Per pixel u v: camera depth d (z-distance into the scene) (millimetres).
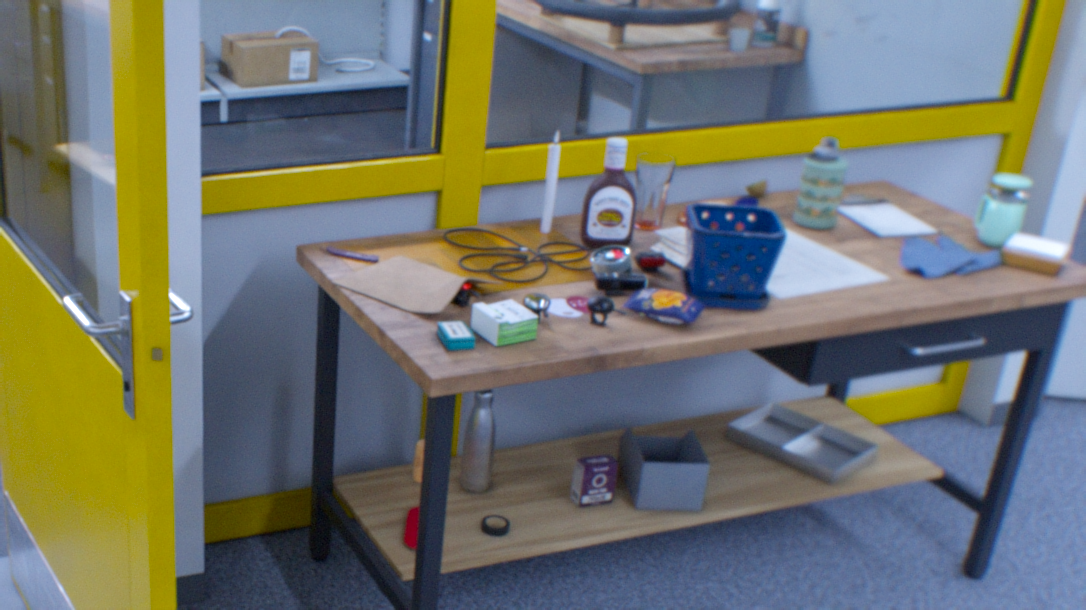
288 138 6539
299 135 6585
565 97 5729
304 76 6811
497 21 5248
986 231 3061
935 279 2903
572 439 3480
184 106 2678
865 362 2849
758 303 2727
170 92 2657
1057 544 3450
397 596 2905
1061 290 2884
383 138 6551
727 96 4931
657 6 4741
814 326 2705
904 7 4083
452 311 2735
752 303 2729
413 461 3284
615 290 2799
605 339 2622
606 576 3324
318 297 3083
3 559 3373
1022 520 3552
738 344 2663
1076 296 2907
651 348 2598
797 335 2701
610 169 2975
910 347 2844
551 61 5634
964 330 2901
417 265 2939
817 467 3302
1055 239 3755
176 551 3141
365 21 7184
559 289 2839
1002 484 3181
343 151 6362
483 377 2504
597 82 5718
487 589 3274
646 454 3375
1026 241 2999
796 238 3114
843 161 3112
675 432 3515
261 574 3325
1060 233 3751
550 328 2665
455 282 2739
